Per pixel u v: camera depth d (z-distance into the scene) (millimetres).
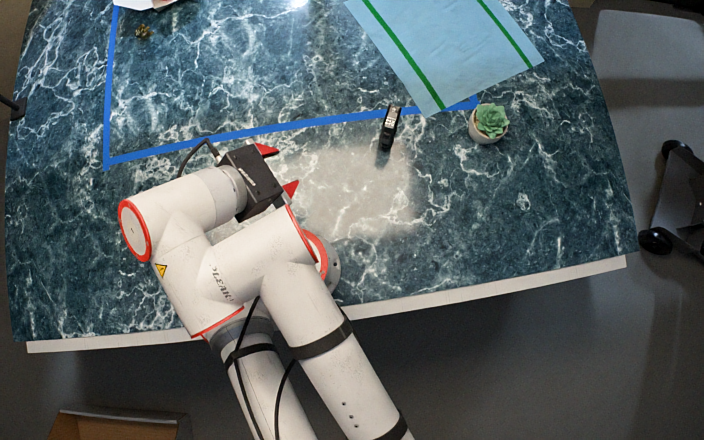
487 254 965
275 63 1013
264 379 681
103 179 986
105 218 975
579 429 1715
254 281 520
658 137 1858
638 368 1741
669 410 1714
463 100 1003
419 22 1024
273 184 628
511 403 1733
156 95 1007
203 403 1735
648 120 1868
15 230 973
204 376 1747
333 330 536
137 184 984
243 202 606
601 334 1760
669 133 1862
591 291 1780
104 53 1024
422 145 991
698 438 1690
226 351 717
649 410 1717
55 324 948
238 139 993
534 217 974
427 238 969
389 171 985
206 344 1761
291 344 543
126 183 984
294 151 990
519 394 1737
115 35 1029
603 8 1937
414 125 996
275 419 637
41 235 972
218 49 1019
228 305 526
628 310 1770
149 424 1718
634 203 1822
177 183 539
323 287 548
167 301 955
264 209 667
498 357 1754
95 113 1005
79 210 978
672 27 1938
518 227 972
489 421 1725
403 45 1017
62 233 972
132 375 1745
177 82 1010
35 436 1703
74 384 1737
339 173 984
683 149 1649
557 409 1727
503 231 971
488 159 988
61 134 1000
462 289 961
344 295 957
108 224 974
